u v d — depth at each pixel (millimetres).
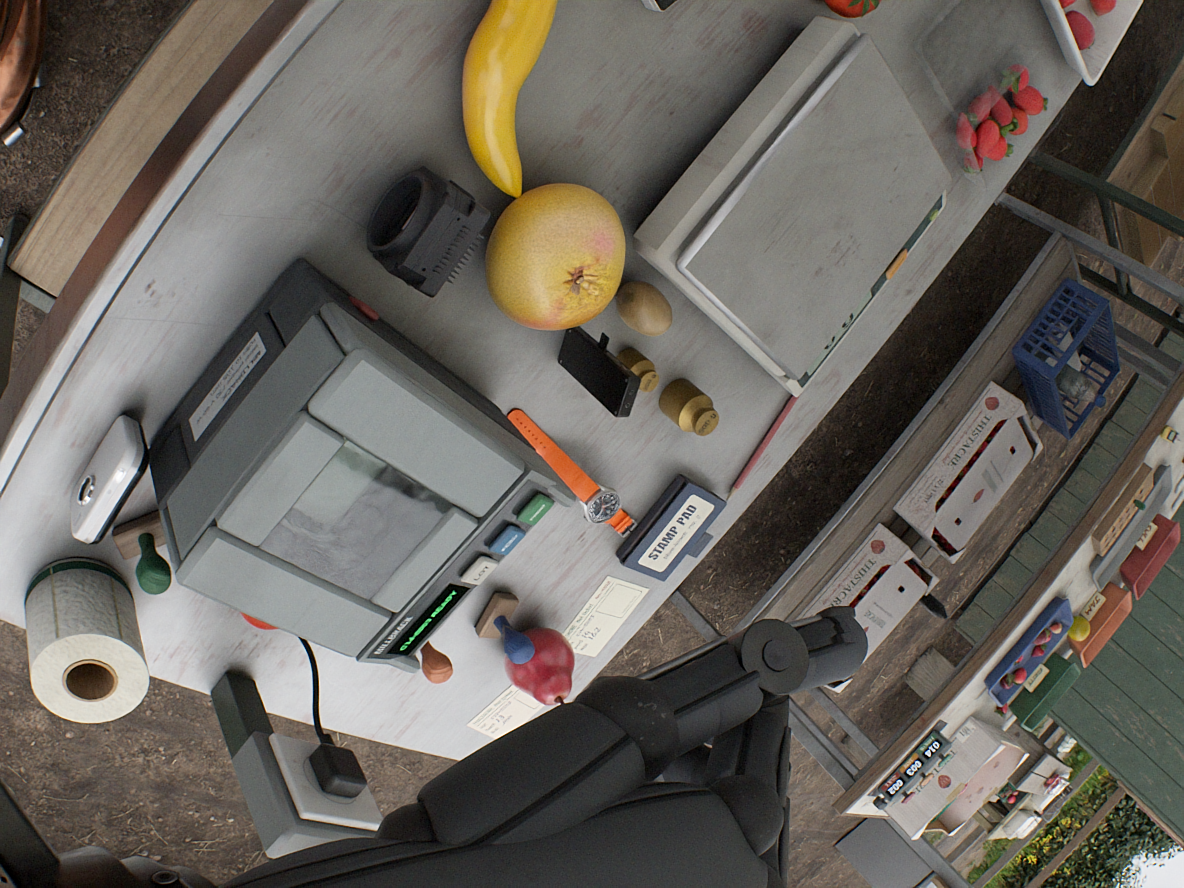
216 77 514
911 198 775
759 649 148
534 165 661
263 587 532
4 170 1120
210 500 510
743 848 121
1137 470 1828
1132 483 1828
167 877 87
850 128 692
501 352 736
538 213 612
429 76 580
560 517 871
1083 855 9991
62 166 1175
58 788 1760
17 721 1610
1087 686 3287
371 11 534
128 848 1982
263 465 492
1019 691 2208
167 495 551
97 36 1101
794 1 695
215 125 471
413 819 115
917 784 2033
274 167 558
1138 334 3555
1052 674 2170
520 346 742
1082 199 2707
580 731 127
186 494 533
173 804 1987
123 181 1015
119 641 570
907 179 759
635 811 119
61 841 1845
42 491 574
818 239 739
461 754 996
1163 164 2211
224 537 501
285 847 572
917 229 854
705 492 935
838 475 2695
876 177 737
